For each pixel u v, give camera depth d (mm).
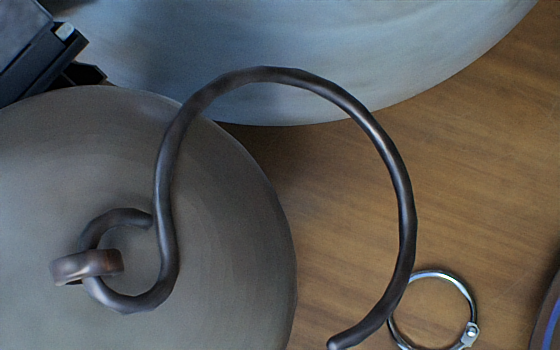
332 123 486
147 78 388
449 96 488
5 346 252
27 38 290
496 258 476
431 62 386
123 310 245
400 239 280
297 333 472
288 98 385
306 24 356
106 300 244
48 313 252
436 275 472
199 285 256
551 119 486
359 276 476
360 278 475
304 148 485
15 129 263
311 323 472
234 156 267
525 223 479
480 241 478
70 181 257
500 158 483
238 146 270
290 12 353
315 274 476
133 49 375
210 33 360
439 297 474
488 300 473
